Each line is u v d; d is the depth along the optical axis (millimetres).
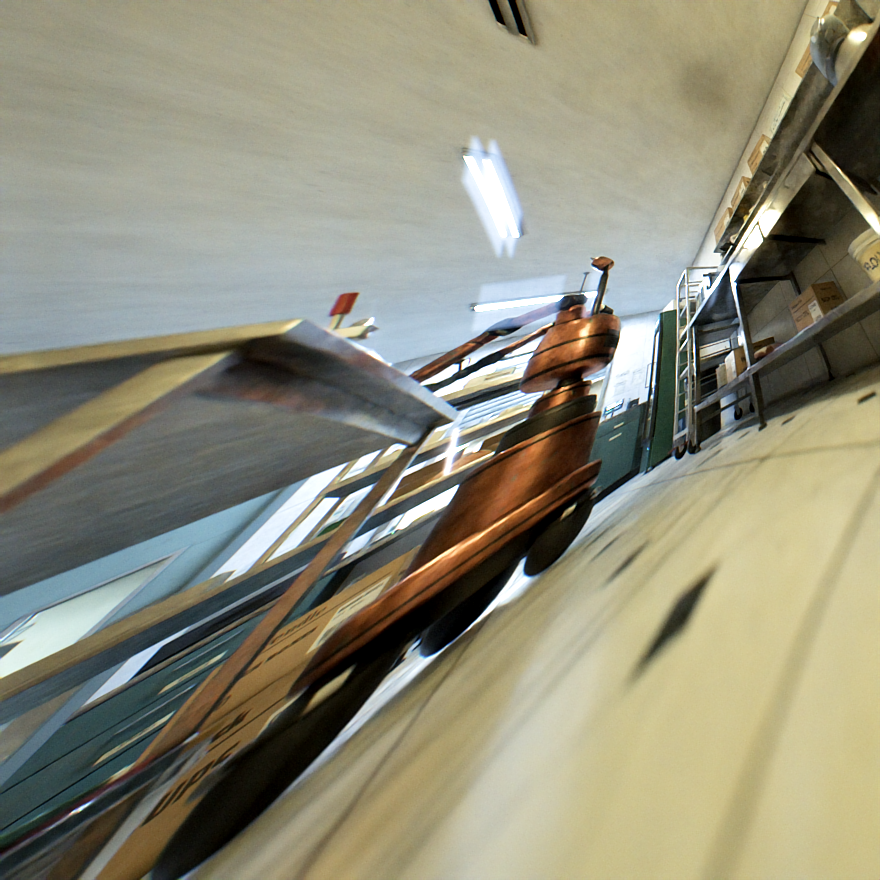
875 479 258
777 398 1730
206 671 2630
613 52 1843
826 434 460
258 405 795
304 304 2710
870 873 115
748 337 1126
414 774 421
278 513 3092
